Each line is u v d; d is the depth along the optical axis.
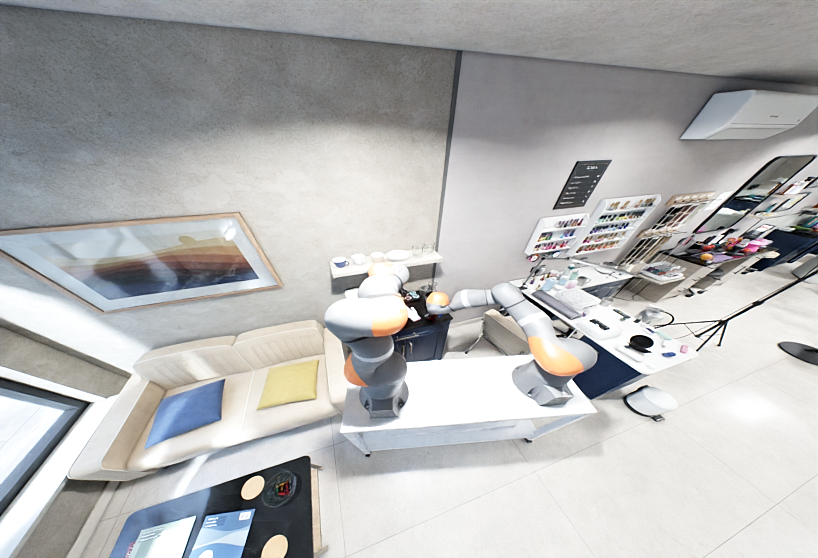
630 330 1.691
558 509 1.338
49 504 1.103
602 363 1.653
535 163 1.410
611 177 1.686
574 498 1.378
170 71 0.752
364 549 1.212
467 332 2.565
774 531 1.258
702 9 0.644
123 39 0.685
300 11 0.639
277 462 1.541
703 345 2.165
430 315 1.567
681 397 1.909
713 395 1.922
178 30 0.701
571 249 2.175
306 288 1.589
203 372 1.612
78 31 0.654
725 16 0.682
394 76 0.925
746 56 1.024
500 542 1.230
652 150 1.615
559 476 1.468
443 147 1.181
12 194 0.847
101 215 0.969
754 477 1.458
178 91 0.788
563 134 1.326
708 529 1.266
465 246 1.755
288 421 1.436
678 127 1.536
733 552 1.195
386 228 1.430
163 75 0.754
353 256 1.430
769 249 2.808
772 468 1.497
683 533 1.254
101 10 0.627
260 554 0.967
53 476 1.182
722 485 1.425
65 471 1.200
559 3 0.610
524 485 1.431
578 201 1.748
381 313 0.578
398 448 1.472
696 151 1.753
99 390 1.507
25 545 1.048
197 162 0.937
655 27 0.747
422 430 1.458
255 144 0.950
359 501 1.373
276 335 1.630
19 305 1.126
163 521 1.052
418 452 1.586
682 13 0.664
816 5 0.628
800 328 2.585
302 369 1.637
